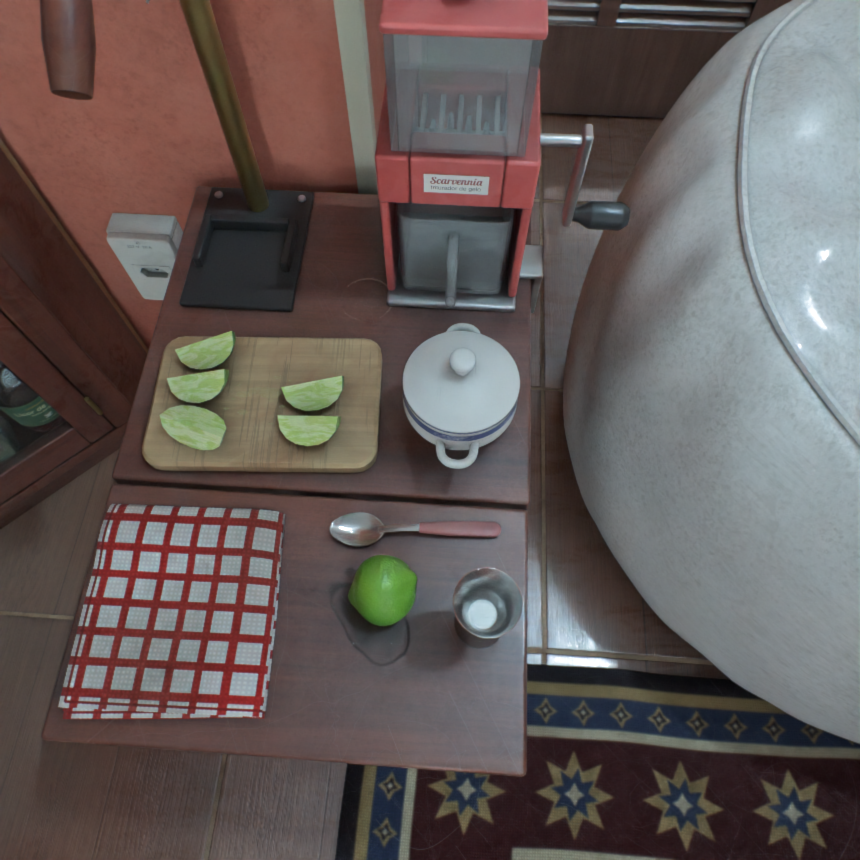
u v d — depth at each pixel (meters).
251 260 0.664
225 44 0.591
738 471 0.633
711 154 0.677
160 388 0.589
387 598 0.479
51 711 0.493
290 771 0.891
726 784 0.877
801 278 0.598
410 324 0.637
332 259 0.671
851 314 0.590
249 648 0.505
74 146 0.707
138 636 0.509
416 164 0.499
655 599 0.864
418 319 0.639
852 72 0.684
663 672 0.943
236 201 0.698
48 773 0.891
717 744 0.895
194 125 0.672
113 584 0.524
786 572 0.636
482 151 0.497
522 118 0.512
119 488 0.565
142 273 0.831
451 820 0.860
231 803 0.875
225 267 0.660
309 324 0.637
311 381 0.565
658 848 0.846
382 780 0.877
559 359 1.169
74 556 1.019
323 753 0.481
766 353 0.598
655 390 0.698
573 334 0.912
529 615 0.978
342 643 0.512
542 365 1.165
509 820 0.860
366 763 0.479
